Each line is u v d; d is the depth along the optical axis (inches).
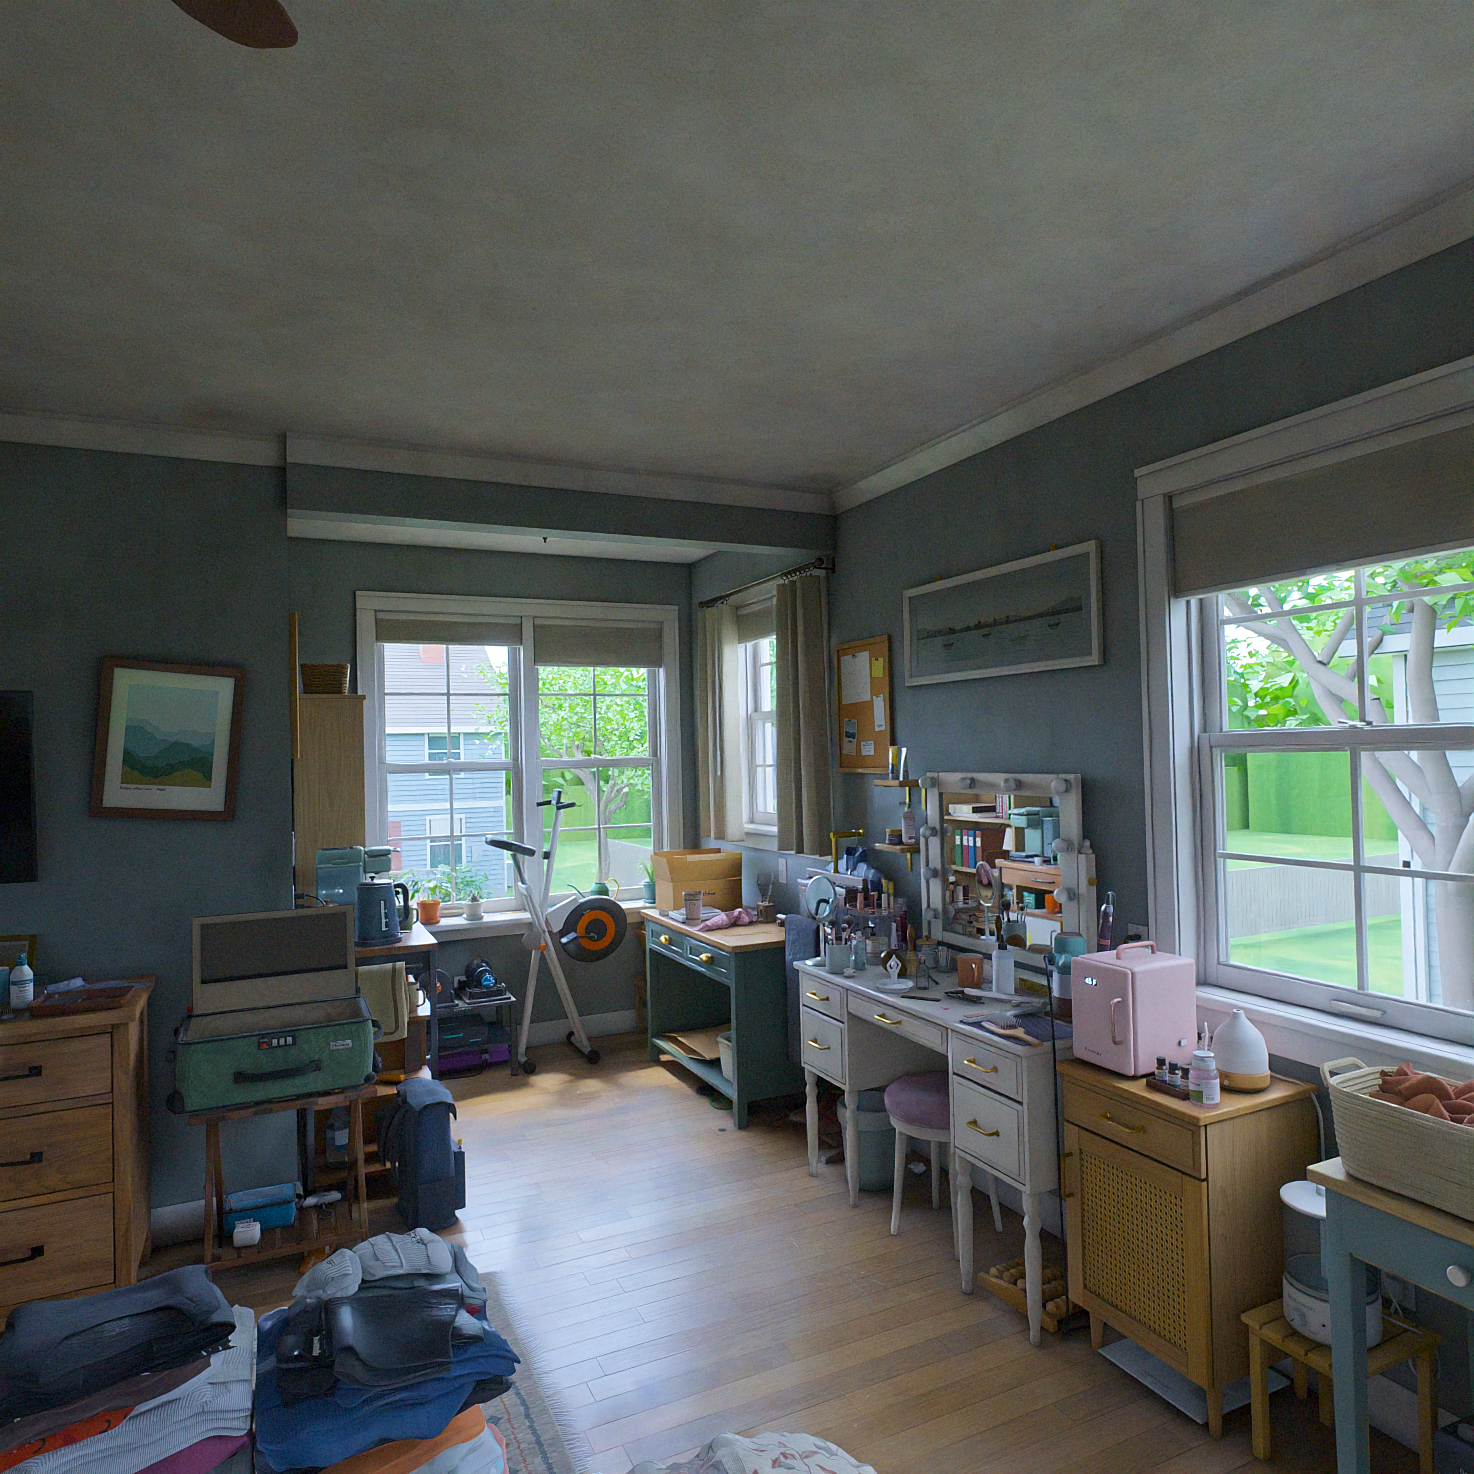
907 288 91.36
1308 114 67.26
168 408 117.70
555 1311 106.02
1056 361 109.60
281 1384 46.36
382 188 73.43
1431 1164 62.62
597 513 147.10
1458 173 74.74
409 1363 47.58
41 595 119.26
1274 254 86.56
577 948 196.24
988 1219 124.37
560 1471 81.98
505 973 201.79
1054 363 110.16
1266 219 80.71
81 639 120.91
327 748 162.83
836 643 165.37
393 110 64.64
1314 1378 90.20
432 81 61.96
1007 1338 99.30
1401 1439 83.28
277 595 130.51
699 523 154.29
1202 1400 87.87
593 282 88.79
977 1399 90.13
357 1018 117.57
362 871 157.74
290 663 131.69
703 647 203.96
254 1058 112.04
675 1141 151.70
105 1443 42.57
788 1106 165.50
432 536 188.65
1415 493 82.33
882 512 152.51
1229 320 96.06
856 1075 128.48
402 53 59.44
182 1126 124.28
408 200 75.08
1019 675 125.22
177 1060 109.68
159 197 73.92
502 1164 144.60
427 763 199.12
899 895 149.81
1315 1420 86.33
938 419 128.08
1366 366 85.31
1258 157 72.09
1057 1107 98.19
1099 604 112.43
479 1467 50.27
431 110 64.73
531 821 205.05
